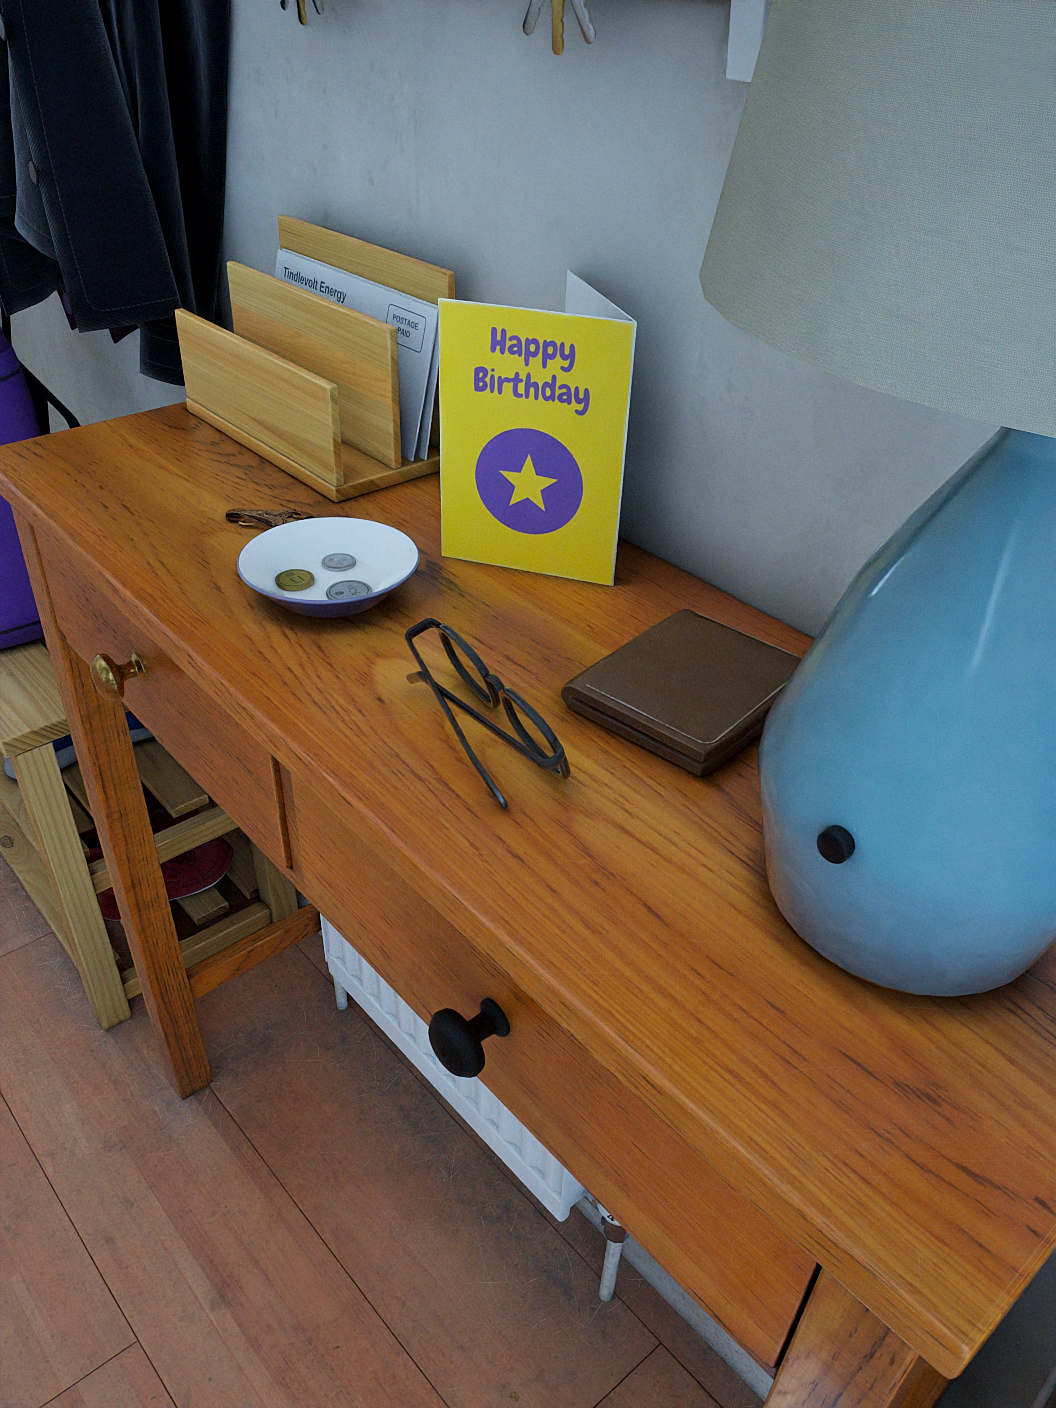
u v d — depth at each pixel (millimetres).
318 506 759
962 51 219
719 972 430
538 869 474
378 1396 1011
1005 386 235
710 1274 445
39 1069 1290
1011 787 352
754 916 455
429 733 550
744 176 289
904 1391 404
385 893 556
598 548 669
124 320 927
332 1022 1368
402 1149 1228
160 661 699
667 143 592
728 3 531
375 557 677
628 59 590
